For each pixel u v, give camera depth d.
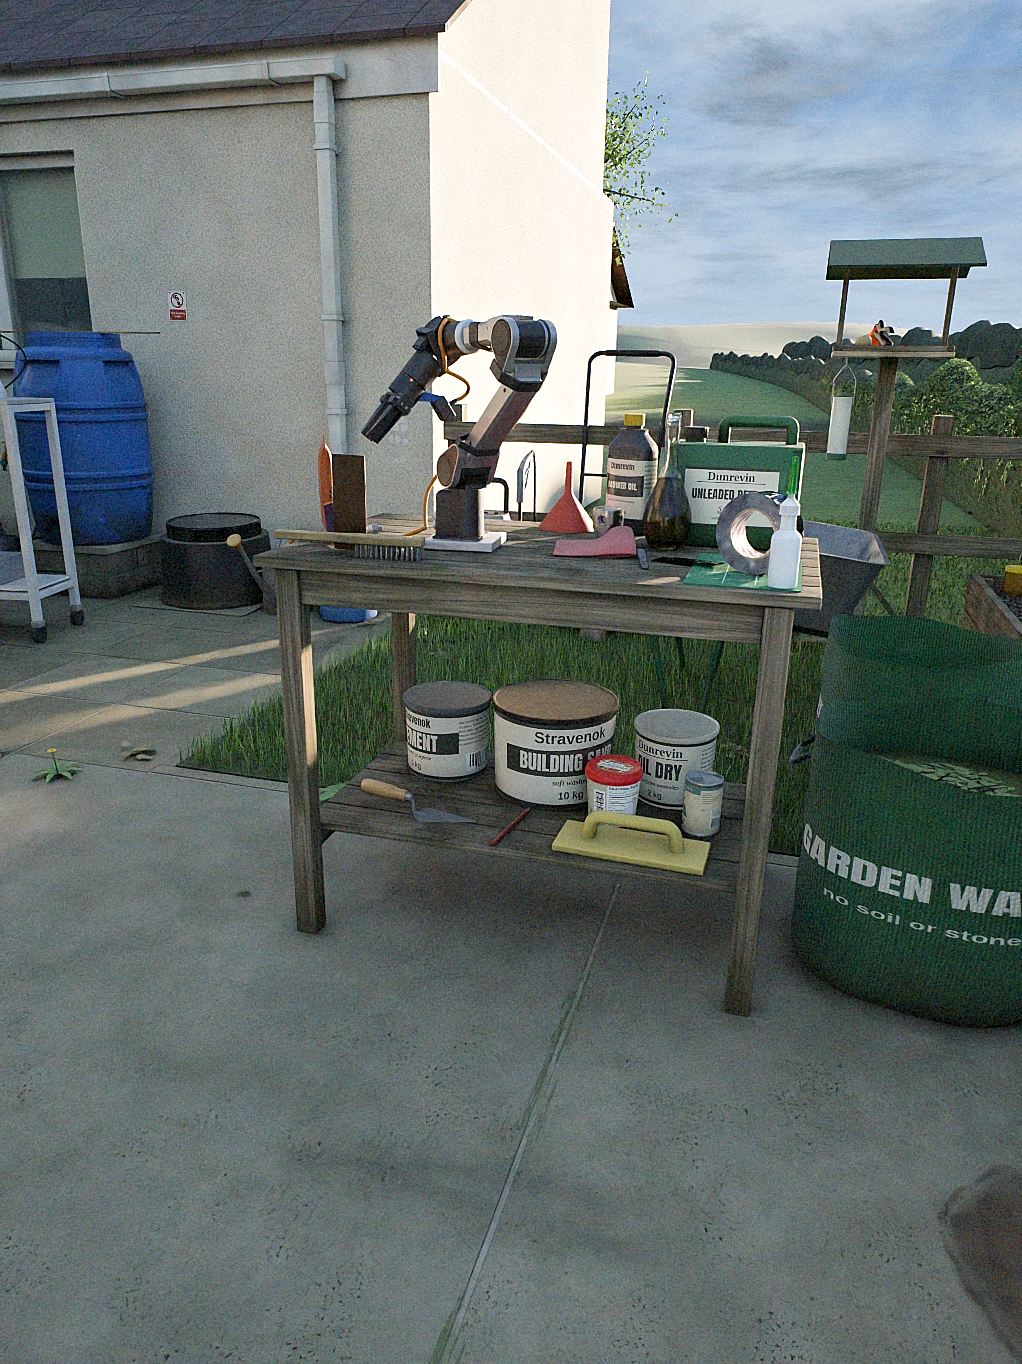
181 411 4.806
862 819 1.614
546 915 1.981
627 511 1.923
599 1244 1.237
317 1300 1.158
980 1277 1.198
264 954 1.837
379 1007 1.689
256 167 4.331
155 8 4.734
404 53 3.989
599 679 3.410
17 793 2.509
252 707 3.040
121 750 2.798
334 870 2.147
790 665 3.684
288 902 2.016
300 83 4.145
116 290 4.711
